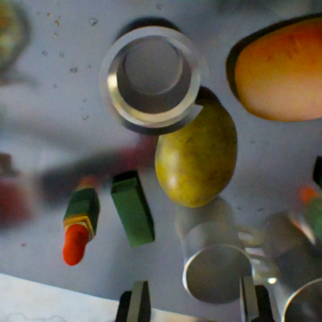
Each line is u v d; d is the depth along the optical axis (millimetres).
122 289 548
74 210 495
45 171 506
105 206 519
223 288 510
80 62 475
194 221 527
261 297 259
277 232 535
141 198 496
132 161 506
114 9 462
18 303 1533
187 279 495
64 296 1529
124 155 504
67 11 461
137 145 501
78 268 539
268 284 553
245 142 504
